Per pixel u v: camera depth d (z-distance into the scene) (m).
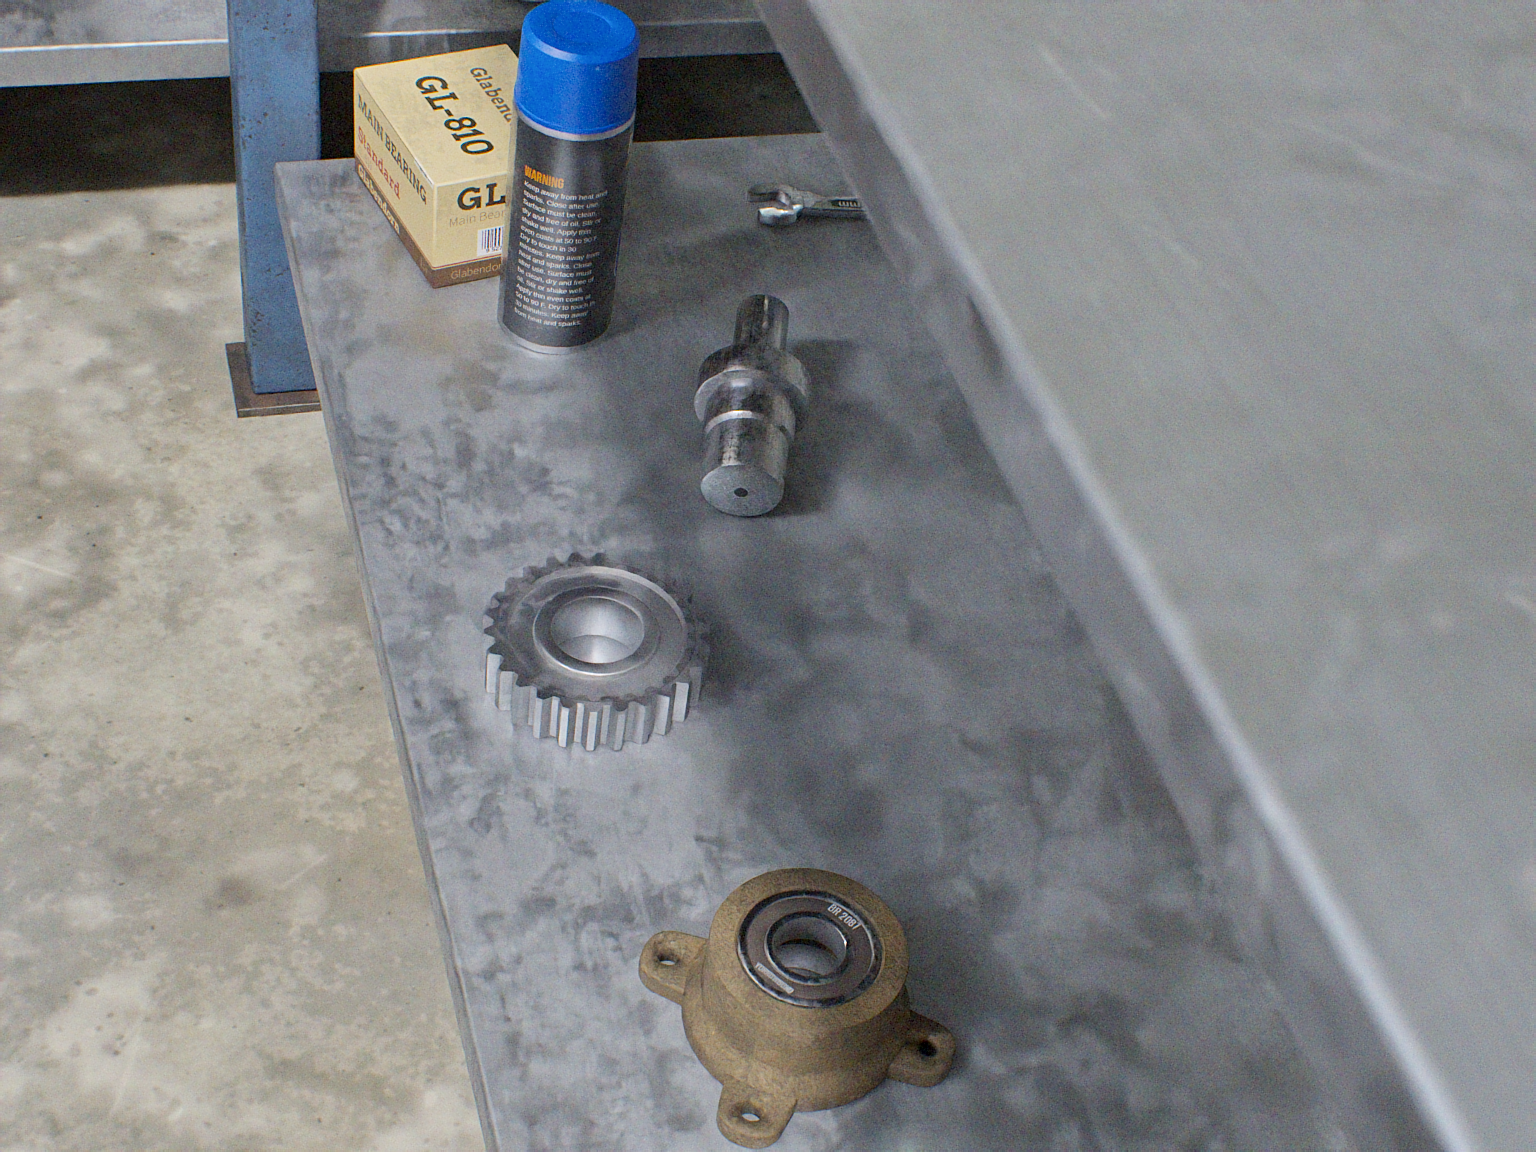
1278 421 0.176
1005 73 0.209
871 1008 0.916
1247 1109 0.966
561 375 1.264
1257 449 0.173
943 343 0.192
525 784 1.045
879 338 1.327
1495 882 0.144
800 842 1.041
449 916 0.985
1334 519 0.168
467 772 1.046
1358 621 0.160
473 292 1.309
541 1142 0.910
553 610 1.090
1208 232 0.194
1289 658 0.156
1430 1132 0.131
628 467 1.215
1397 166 0.206
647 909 1.002
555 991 0.964
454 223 1.279
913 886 1.031
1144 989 1.005
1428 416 0.179
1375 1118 0.137
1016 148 0.199
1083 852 1.059
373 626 1.124
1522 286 0.194
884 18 0.213
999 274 0.185
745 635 1.134
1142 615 0.161
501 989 0.961
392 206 1.331
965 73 0.208
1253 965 1.023
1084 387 0.176
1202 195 0.198
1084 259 0.188
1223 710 0.152
